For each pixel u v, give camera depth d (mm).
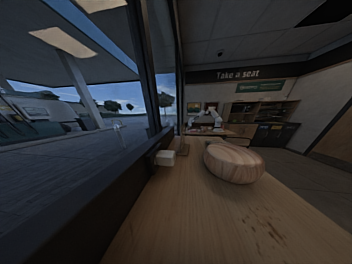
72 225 62
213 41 1306
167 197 147
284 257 85
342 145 1240
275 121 2082
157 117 399
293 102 1808
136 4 242
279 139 1890
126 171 116
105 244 88
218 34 1191
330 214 705
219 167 167
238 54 1605
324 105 1415
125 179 114
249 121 2069
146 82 333
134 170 134
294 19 1013
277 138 1886
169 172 210
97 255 80
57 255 55
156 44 1426
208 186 168
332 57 1342
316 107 1503
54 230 55
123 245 94
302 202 136
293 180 1060
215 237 99
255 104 1901
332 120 1330
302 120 1681
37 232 54
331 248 90
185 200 142
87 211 71
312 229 104
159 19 796
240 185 169
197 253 88
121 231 105
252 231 104
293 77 1766
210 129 1870
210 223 112
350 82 1194
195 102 2288
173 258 85
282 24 1068
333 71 1337
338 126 1278
